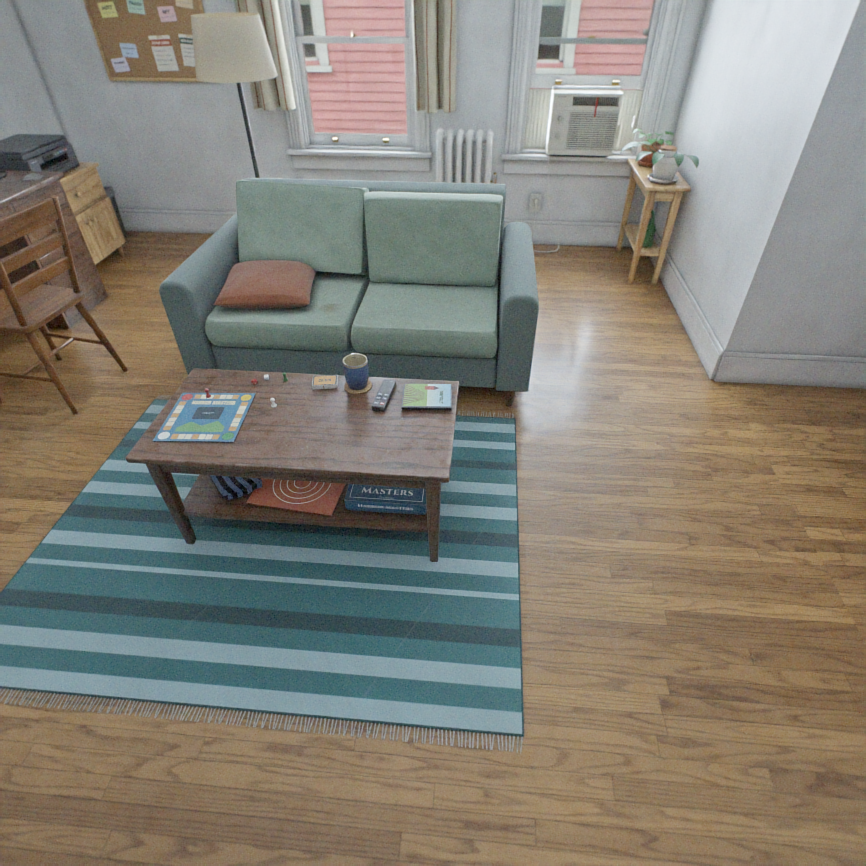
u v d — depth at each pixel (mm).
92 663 1687
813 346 2666
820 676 1658
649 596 1868
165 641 1741
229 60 2515
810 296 2509
